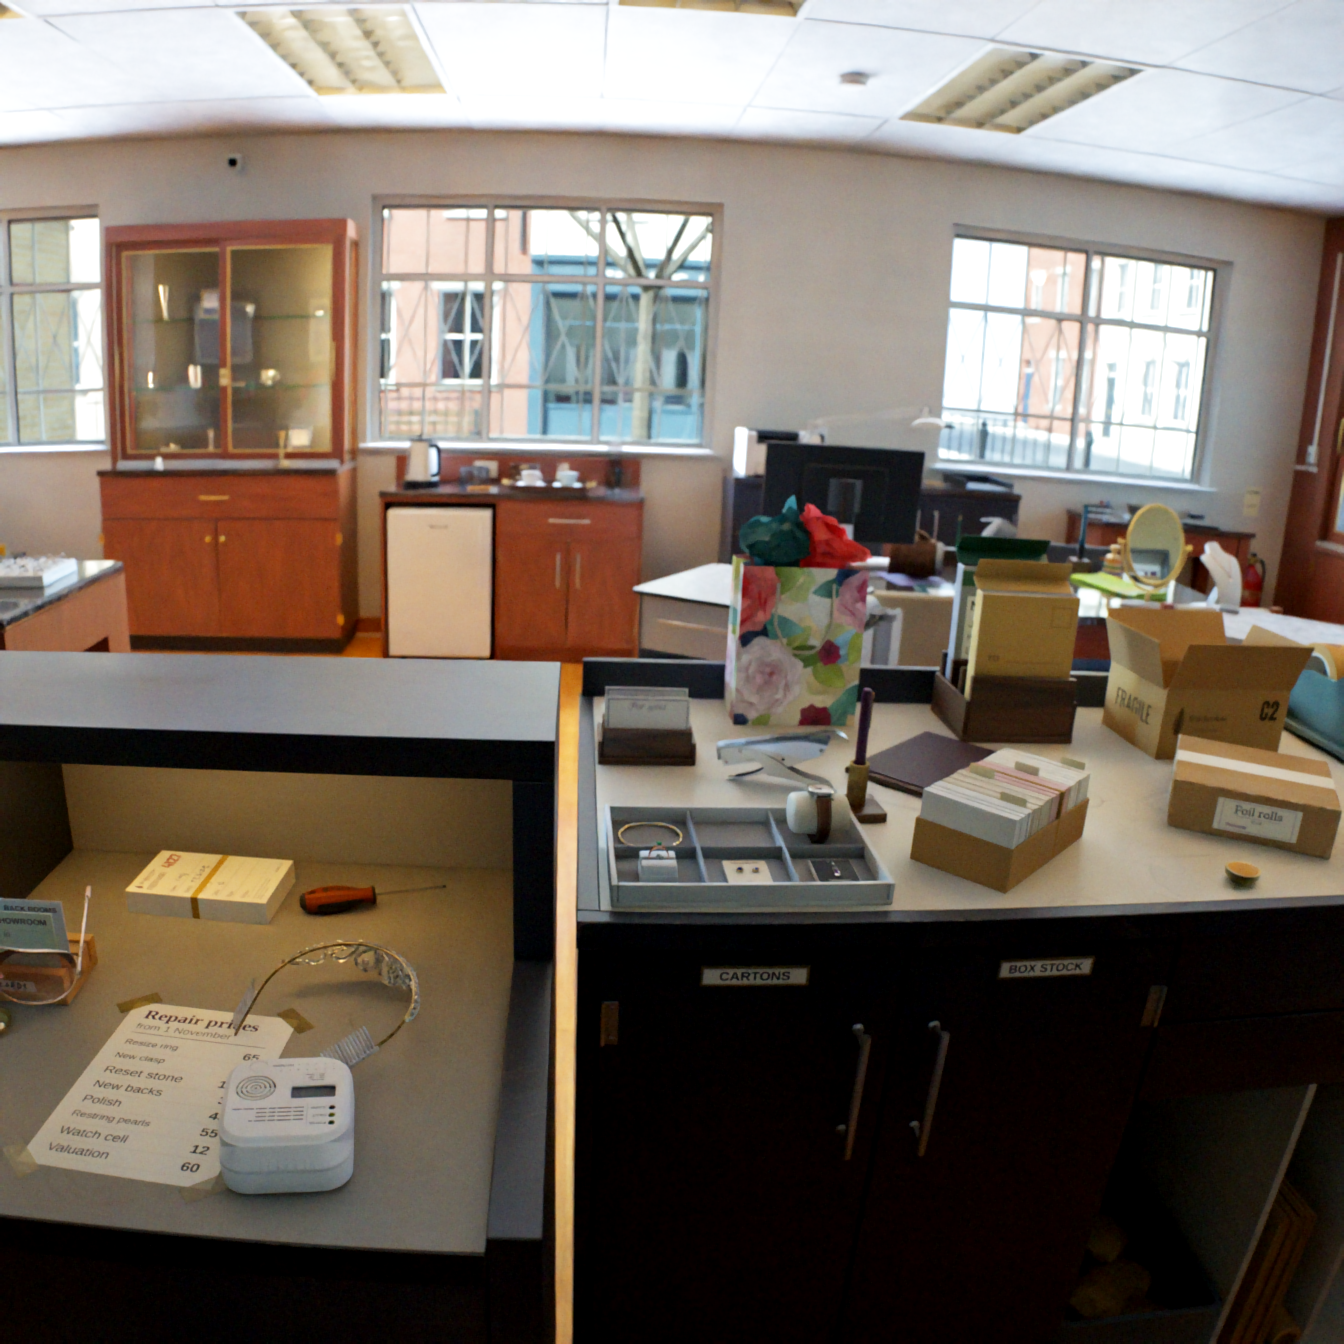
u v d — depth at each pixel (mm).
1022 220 4984
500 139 4776
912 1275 1152
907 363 5181
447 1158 709
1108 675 1647
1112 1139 1106
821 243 4990
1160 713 1418
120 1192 642
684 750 1348
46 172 4676
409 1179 685
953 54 3184
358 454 5192
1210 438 5386
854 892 1008
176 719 901
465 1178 690
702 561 5436
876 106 3955
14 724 868
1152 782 1346
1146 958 1034
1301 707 1564
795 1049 1041
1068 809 1124
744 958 1006
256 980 907
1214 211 4990
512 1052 816
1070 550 3872
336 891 1027
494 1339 652
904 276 5052
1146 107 3510
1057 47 2991
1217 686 1402
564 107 4251
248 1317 643
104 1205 628
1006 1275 1162
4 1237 610
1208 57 2879
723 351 5131
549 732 913
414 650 4958
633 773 1324
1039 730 1478
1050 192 4945
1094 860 1116
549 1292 852
